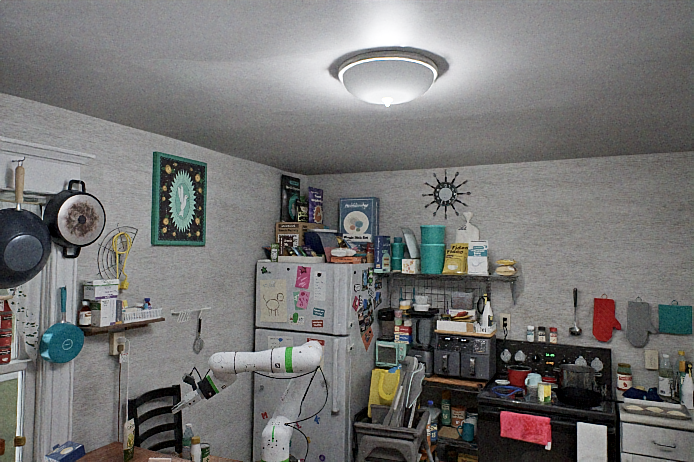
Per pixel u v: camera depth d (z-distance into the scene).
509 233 3.667
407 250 4.007
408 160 3.635
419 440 2.881
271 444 2.336
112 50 1.637
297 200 4.013
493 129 2.661
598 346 3.385
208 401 3.292
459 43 1.550
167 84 1.972
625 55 1.654
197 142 3.118
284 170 4.098
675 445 2.644
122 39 1.550
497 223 3.707
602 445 2.705
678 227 3.210
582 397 3.052
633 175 3.331
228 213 3.481
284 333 3.553
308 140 2.984
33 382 2.304
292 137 2.908
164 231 2.911
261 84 1.936
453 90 2.002
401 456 2.810
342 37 1.510
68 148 2.412
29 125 2.245
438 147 3.148
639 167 3.317
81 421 2.470
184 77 1.879
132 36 1.527
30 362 2.292
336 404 3.302
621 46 1.578
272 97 2.105
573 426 2.777
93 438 2.529
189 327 3.138
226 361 2.377
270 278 3.623
